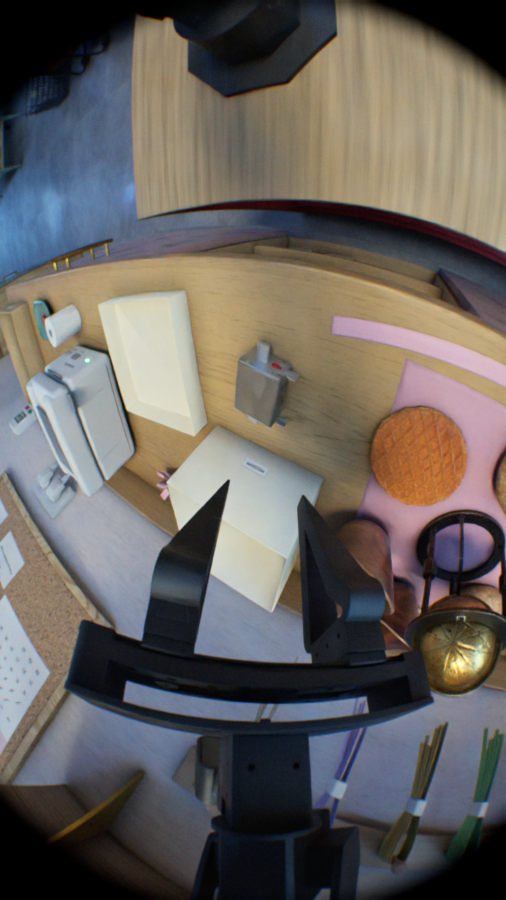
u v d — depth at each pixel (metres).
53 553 0.436
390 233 0.768
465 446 0.199
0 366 1.129
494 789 0.153
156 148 0.262
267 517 0.273
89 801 0.172
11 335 0.607
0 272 2.582
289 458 0.323
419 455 0.227
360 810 0.203
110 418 0.424
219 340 0.280
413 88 0.115
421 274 0.715
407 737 0.271
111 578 0.441
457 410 0.193
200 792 0.091
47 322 0.349
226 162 0.250
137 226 1.218
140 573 0.456
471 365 0.169
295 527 0.268
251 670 0.082
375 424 0.243
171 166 0.275
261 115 0.198
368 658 0.092
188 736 0.284
